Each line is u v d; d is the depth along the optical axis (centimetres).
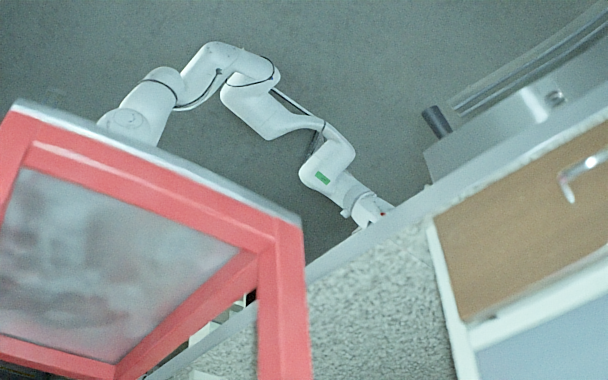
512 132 44.6
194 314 56.6
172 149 276.1
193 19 189.9
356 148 280.9
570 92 38.2
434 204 46.8
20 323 62.7
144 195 37.8
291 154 285.6
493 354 40.6
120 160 35.7
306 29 199.7
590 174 32.7
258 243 44.7
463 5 174.9
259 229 43.5
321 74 228.3
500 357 39.9
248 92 88.3
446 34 194.6
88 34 187.3
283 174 302.0
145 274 54.0
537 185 37.6
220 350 77.0
